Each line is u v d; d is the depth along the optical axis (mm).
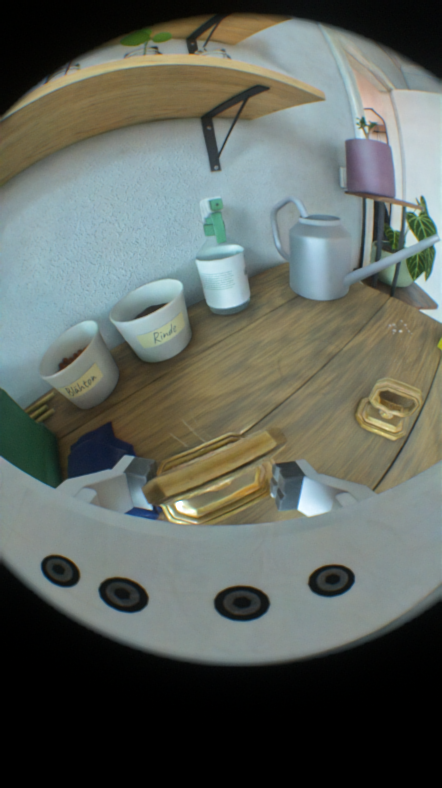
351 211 660
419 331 273
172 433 216
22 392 264
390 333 282
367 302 351
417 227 441
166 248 364
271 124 318
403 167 886
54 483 136
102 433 211
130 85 71
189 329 329
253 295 416
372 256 654
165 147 250
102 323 349
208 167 320
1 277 171
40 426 179
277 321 343
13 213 139
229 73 95
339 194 575
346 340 287
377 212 1332
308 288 369
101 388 249
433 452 137
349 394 221
